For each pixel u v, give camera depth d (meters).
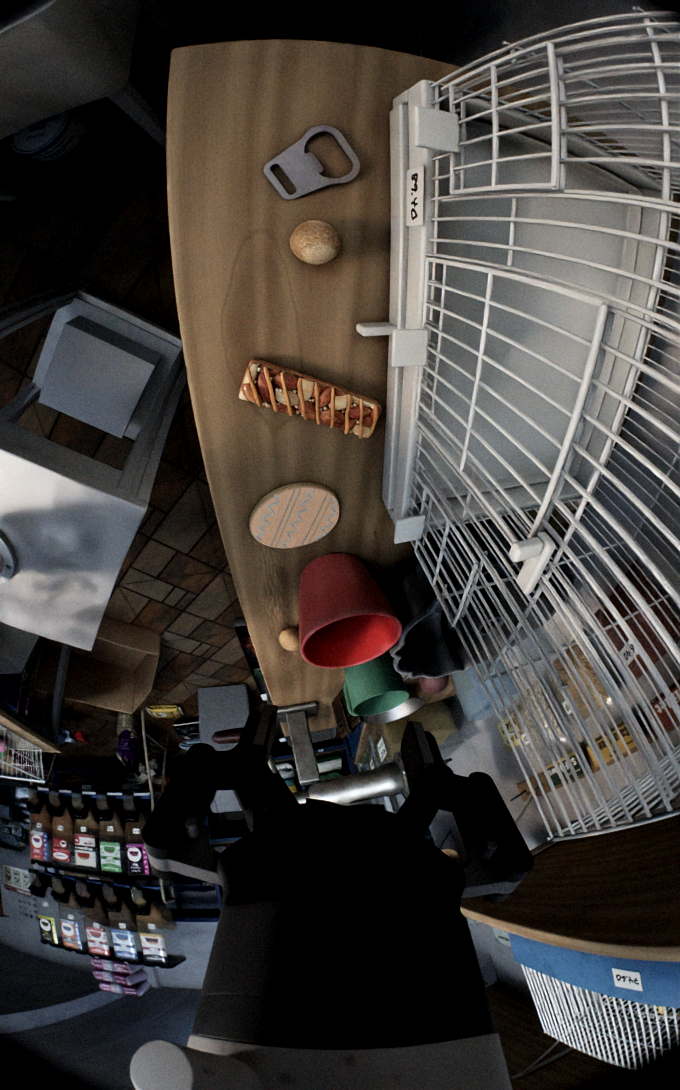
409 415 0.268
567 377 0.317
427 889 0.080
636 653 0.352
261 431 0.298
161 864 0.081
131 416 0.839
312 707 0.685
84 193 0.566
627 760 0.408
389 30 0.366
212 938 2.280
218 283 0.211
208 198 0.169
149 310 0.867
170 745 3.040
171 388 0.631
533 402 0.330
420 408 0.261
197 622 1.831
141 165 0.571
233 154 0.151
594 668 0.126
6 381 0.828
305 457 0.325
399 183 0.171
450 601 0.252
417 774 0.150
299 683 0.620
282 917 0.055
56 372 0.691
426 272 0.183
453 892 0.079
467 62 0.326
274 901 0.060
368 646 0.414
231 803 1.842
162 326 0.910
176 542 1.454
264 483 0.332
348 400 0.280
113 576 0.427
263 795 0.111
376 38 0.391
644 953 0.068
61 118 0.307
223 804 1.828
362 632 0.425
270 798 0.111
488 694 0.216
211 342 0.238
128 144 0.511
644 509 0.096
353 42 0.401
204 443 0.291
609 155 0.131
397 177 0.170
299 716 0.675
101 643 1.770
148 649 1.694
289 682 0.609
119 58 0.131
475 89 0.128
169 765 3.524
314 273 0.222
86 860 1.526
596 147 0.128
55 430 1.000
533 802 0.650
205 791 0.130
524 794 0.663
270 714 0.172
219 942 0.051
